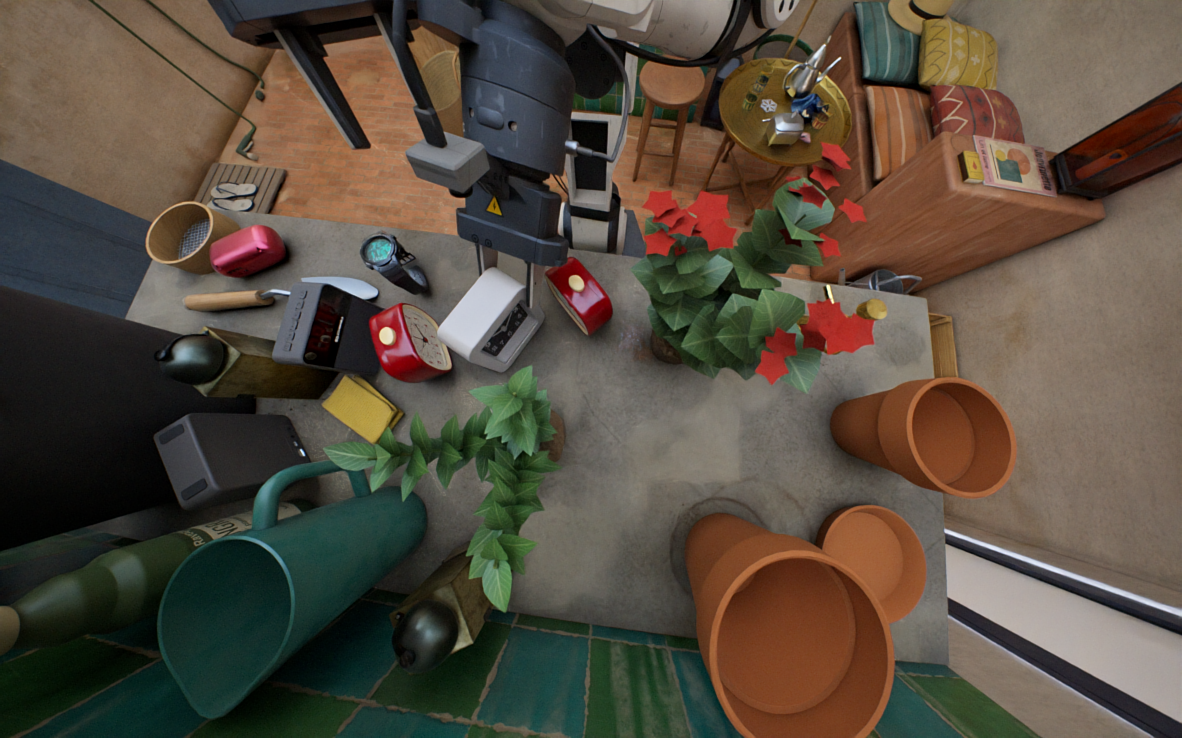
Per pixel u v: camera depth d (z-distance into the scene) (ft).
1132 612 1.624
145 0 3.770
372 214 4.644
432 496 1.133
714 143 4.953
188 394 0.968
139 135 3.961
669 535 1.110
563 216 2.230
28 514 0.678
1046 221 2.651
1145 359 2.202
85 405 0.734
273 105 5.099
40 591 0.548
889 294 1.313
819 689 0.697
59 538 1.004
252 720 0.593
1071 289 2.693
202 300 1.197
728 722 0.742
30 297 0.746
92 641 0.680
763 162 4.883
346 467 0.470
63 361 0.713
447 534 1.106
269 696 0.646
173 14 4.050
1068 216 2.547
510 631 0.961
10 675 0.567
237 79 4.913
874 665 0.650
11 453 0.620
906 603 1.007
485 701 0.721
